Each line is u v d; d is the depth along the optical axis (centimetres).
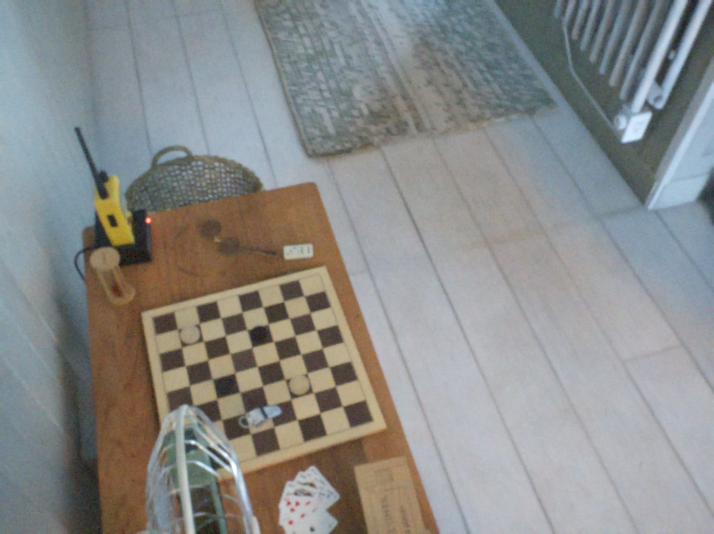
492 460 140.3
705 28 148.1
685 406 148.0
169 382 101.3
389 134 197.6
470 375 151.9
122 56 219.2
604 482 137.8
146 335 106.1
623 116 167.8
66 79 171.5
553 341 157.4
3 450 76.8
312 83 211.0
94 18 231.4
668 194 178.2
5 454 77.1
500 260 171.4
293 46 222.1
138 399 100.6
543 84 213.0
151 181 162.5
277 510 91.2
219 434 61.3
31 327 97.1
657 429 144.7
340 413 98.6
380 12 233.9
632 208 182.3
